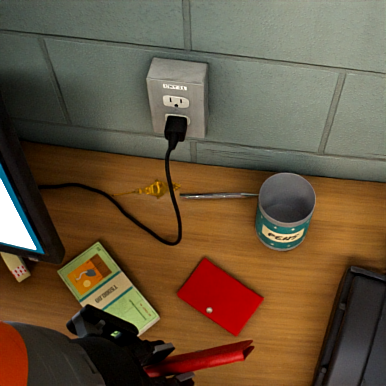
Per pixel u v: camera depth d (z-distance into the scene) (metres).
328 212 0.853
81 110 0.775
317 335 0.725
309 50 0.669
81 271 0.712
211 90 0.732
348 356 0.638
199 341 0.693
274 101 0.748
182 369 0.416
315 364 0.698
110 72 0.708
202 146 0.839
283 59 0.682
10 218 0.547
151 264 0.751
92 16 0.628
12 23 0.637
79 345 0.276
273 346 0.705
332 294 0.767
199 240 0.788
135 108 0.768
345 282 0.713
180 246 0.777
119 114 0.780
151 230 0.780
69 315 0.681
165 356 0.444
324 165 0.872
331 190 0.879
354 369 0.633
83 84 0.728
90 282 0.705
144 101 0.755
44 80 0.723
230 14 0.625
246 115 0.774
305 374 0.687
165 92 0.673
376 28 0.638
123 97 0.749
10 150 0.462
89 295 0.693
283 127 0.794
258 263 0.781
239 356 0.418
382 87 0.720
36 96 0.752
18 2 0.610
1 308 0.666
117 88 0.733
